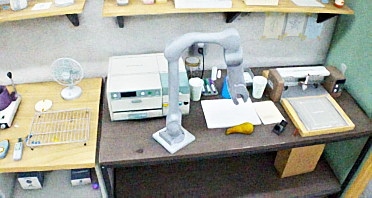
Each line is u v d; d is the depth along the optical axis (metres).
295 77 1.713
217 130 1.497
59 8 1.373
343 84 1.674
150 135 1.460
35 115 1.555
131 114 1.509
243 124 1.451
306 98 1.669
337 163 1.967
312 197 1.829
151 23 1.696
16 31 1.583
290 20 1.804
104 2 1.511
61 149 1.369
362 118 1.581
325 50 1.986
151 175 1.960
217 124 1.519
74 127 1.491
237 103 1.295
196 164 2.042
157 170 1.994
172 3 1.498
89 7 1.579
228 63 1.151
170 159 1.376
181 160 1.390
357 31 1.655
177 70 1.198
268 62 1.981
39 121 1.469
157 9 1.427
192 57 1.709
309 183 1.906
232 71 1.179
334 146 1.999
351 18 1.694
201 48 1.773
